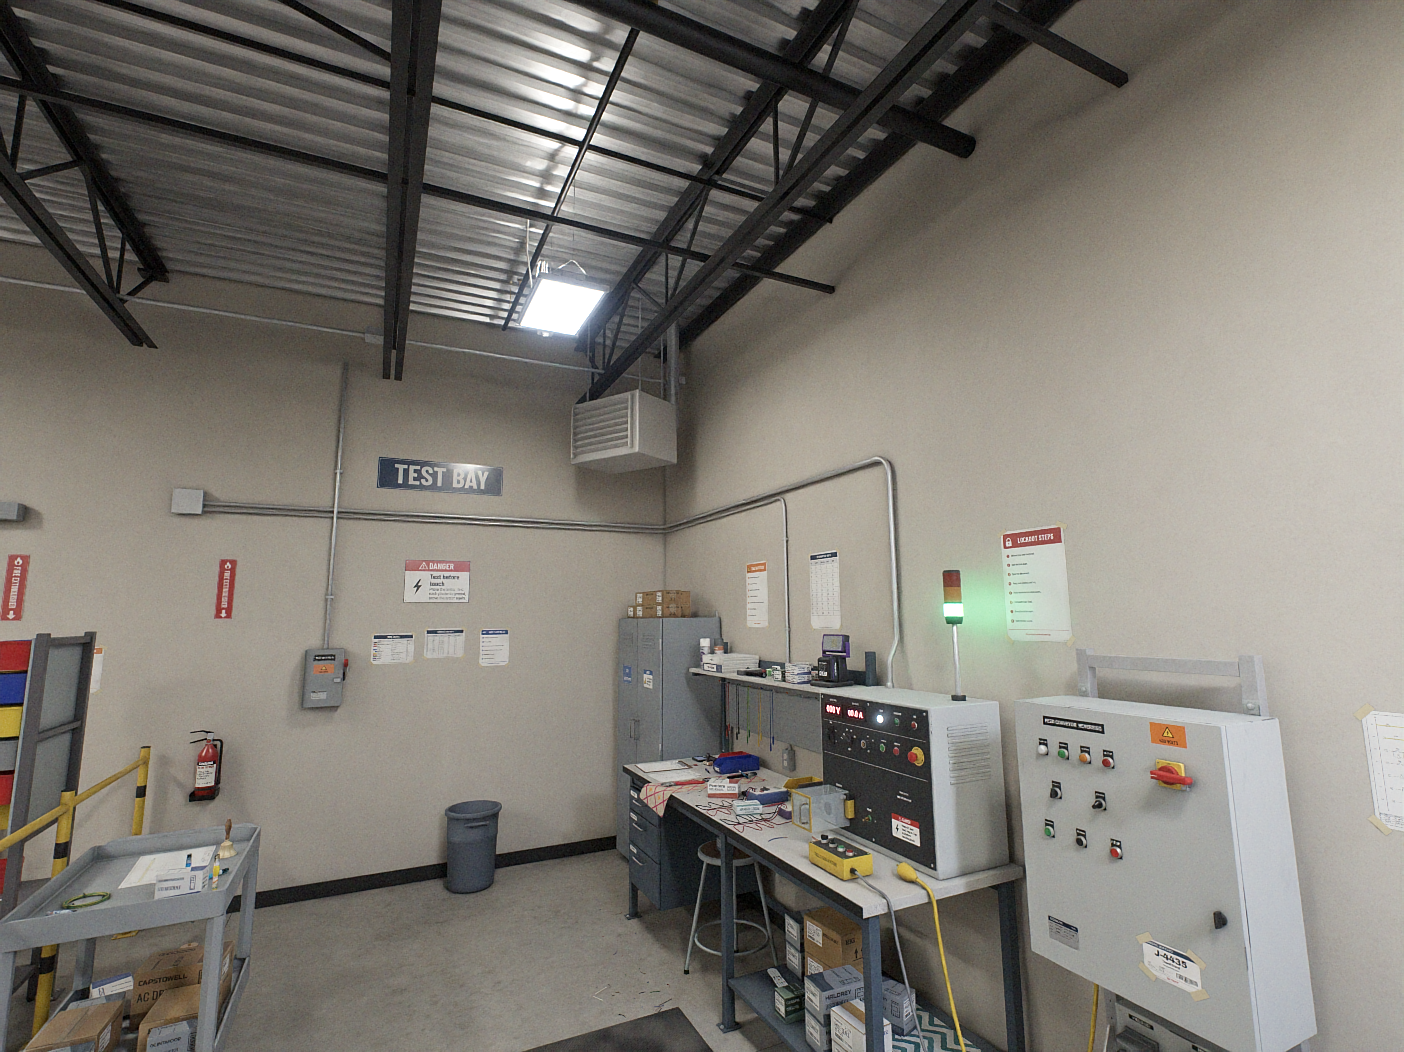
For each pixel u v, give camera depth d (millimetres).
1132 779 1846
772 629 4265
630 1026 3050
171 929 4067
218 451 4581
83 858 2917
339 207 3869
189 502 4421
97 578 4215
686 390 5711
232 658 4467
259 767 4455
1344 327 1781
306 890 4477
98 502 4265
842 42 2582
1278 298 1917
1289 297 1894
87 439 4282
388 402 5097
